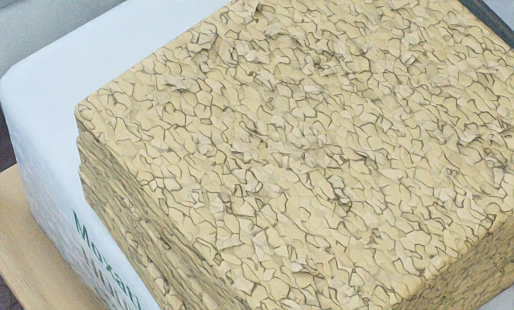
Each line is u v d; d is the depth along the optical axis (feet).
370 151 4.046
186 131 4.101
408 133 4.086
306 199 3.970
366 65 4.220
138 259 4.466
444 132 4.070
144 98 4.167
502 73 4.187
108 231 4.729
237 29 4.301
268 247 3.883
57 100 5.056
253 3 4.341
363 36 4.280
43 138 4.990
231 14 4.333
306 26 4.304
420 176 4.006
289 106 4.143
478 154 4.043
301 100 4.154
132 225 4.337
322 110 4.134
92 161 4.357
